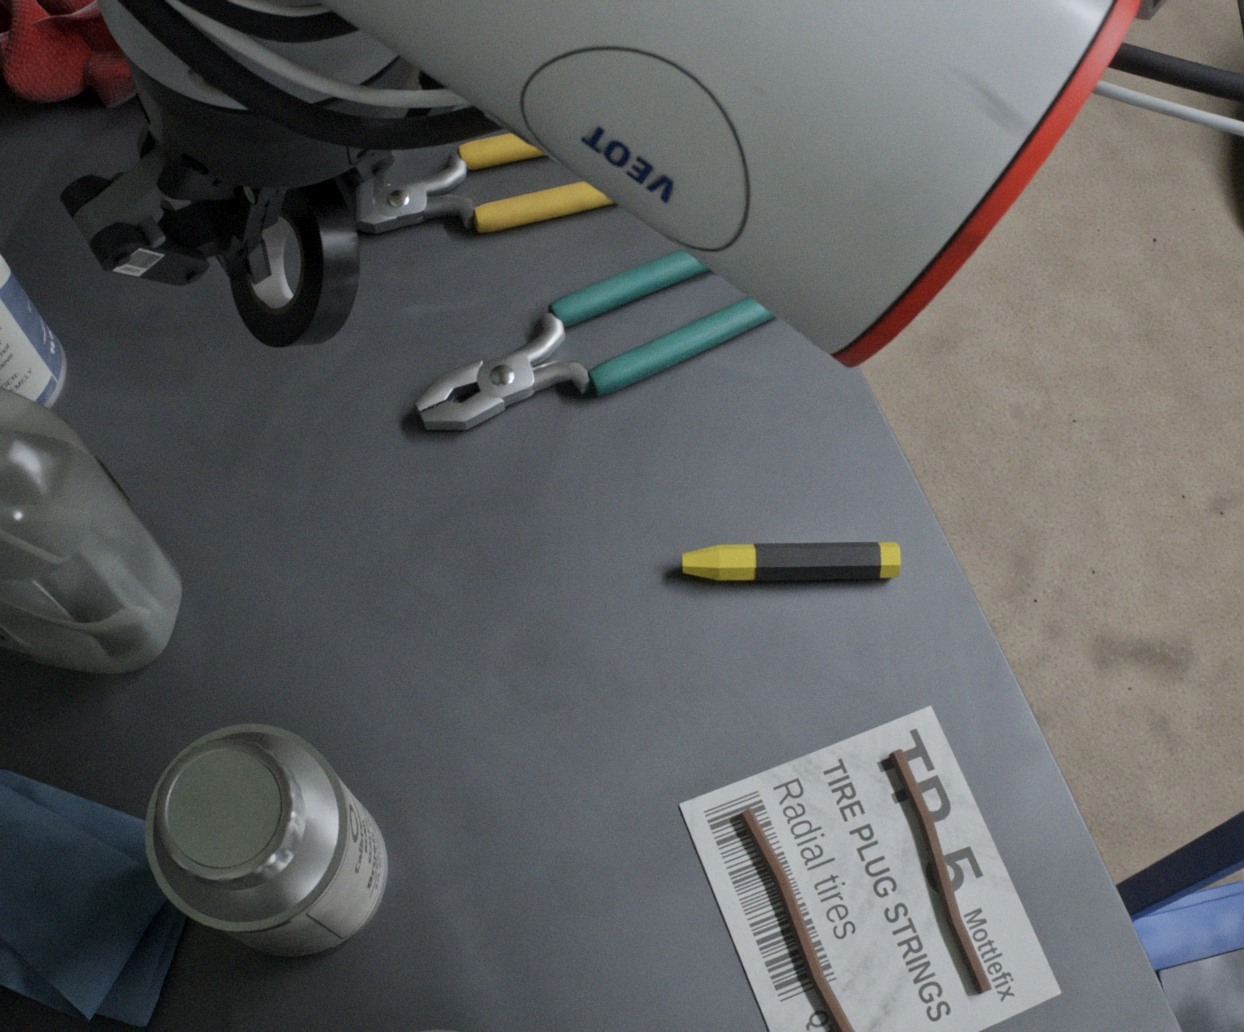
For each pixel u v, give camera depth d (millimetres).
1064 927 506
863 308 189
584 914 511
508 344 616
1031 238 1740
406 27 190
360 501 584
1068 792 528
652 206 197
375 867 497
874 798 528
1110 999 494
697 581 567
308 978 500
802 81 170
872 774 532
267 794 426
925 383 1648
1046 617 1520
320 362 613
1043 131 168
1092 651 1502
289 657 554
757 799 528
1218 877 838
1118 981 496
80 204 346
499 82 189
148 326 623
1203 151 1809
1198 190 1779
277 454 594
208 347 617
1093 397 1640
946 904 505
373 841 497
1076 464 1601
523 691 548
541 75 183
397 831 524
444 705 546
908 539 575
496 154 649
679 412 601
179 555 574
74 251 642
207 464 592
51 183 661
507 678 550
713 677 550
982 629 558
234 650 555
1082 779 1440
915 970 499
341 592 566
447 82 201
